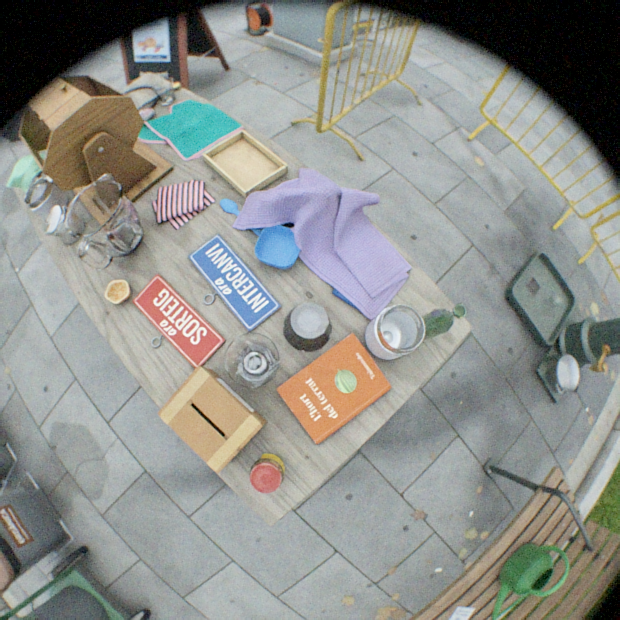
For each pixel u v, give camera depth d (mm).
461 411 1555
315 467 787
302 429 790
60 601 1090
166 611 1502
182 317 791
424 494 1538
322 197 657
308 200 680
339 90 1633
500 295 1580
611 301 1591
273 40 1575
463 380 1561
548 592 791
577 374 1417
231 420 668
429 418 1552
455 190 1604
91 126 523
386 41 1674
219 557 1520
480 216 1598
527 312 1492
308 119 1499
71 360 1554
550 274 1569
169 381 793
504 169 1618
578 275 1594
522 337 1572
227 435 667
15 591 1483
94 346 1557
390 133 1618
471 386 1560
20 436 1534
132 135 652
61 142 493
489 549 1094
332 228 743
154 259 805
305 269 805
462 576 1090
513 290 1497
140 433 1542
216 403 669
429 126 1625
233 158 813
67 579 1289
